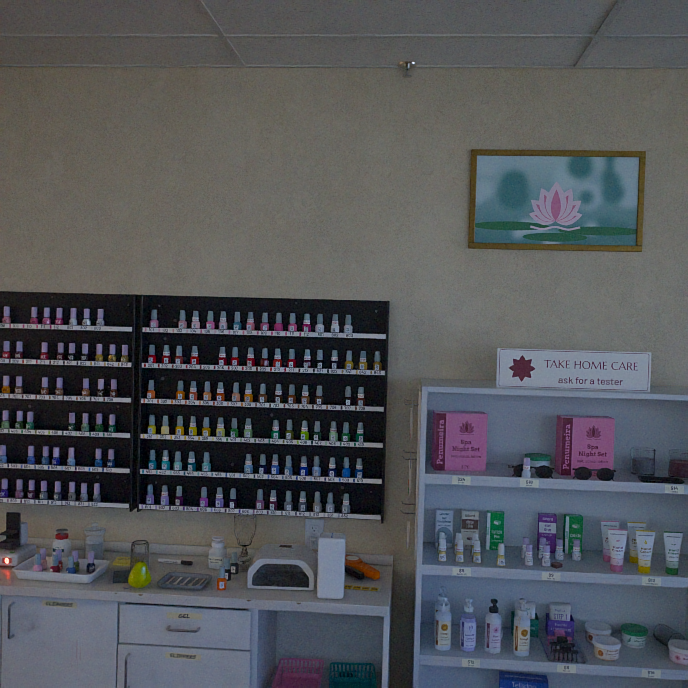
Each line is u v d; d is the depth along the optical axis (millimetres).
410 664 3095
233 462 3120
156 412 3138
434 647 2843
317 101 3059
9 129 3156
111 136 3125
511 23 2552
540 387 2747
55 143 3143
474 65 2990
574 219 2989
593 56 2851
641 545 2753
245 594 2720
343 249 3068
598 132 2981
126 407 3147
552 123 2993
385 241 3054
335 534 2737
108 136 3126
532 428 3015
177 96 3100
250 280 3099
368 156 3050
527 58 2895
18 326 3099
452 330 3045
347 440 3026
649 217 2976
